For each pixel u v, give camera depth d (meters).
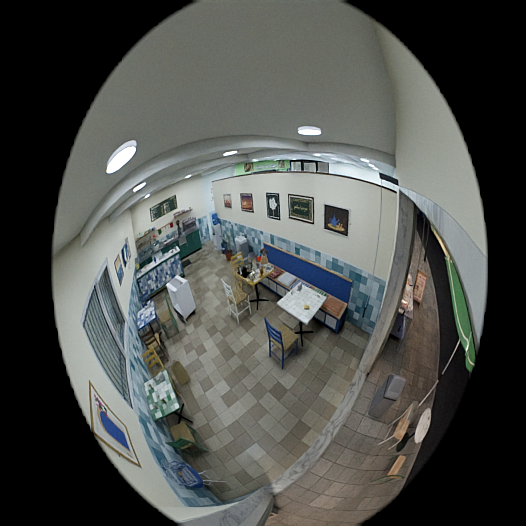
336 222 2.868
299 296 3.045
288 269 4.334
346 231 2.755
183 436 1.155
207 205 7.645
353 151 2.031
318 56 0.213
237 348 3.138
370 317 2.785
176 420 1.620
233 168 7.954
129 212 4.113
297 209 3.503
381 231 2.167
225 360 2.902
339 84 0.394
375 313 2.660
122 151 0.302
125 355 1.240
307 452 1.346
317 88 0.521
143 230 5.242
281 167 10.219
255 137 1.851
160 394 1.399
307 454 1.314
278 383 2.472
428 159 0.073
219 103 0.648
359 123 0.887
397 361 1.991
